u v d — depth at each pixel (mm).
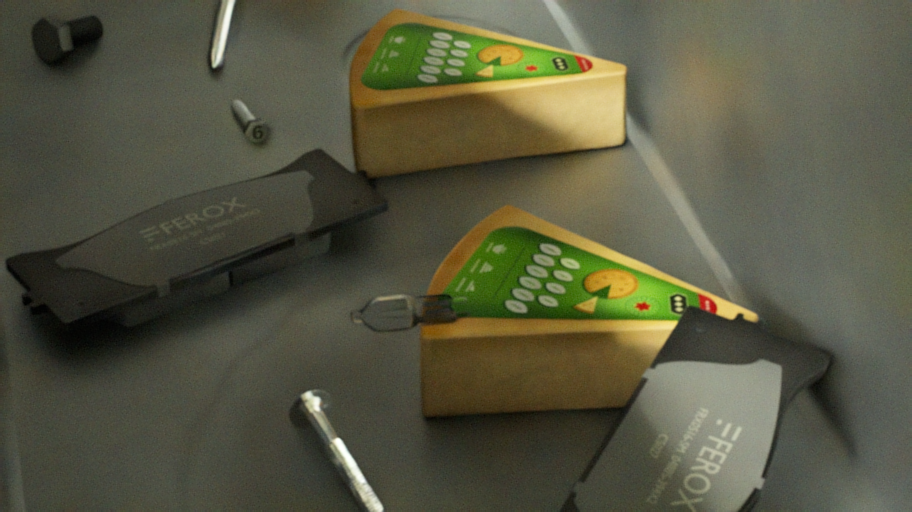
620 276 755
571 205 864
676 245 838
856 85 690
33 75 963
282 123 924
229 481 717
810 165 735
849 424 723
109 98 944
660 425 680
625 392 744
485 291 748
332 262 830
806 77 731
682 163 866
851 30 690
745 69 786
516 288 749
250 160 897
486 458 726
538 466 723
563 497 709
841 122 705
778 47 753
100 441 736
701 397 692
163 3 1024
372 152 875
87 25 980
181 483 717
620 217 856
